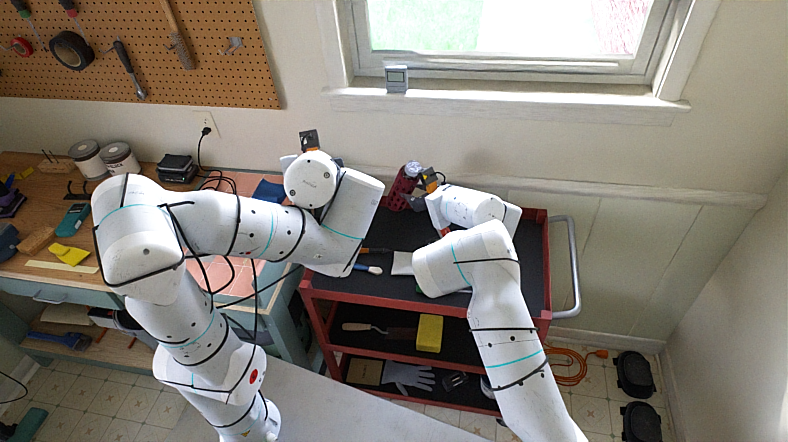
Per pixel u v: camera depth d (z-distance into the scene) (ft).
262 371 3.144
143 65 4.954
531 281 4.586
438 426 3.879
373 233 5.218
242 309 4.465
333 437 3.884
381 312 5.749
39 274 4.877
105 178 5.977
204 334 2.518
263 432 3.793
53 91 5.502
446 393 6.066
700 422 5.479
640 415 6.002
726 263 5.243
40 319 7.148
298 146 5.428
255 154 5.666
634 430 5.909
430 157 5.142
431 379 6.217
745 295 4.819
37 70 5.316
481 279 2.631
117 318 6.147
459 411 6.447
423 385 6.120
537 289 4.514
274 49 4.576
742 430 4.649
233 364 2.820
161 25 4.559
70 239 5.219
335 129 5.135
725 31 3.640
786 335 4.138
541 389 2.418
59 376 7.330
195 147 5.794
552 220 5.004
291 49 4.537
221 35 4.501
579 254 5.733
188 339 2.449
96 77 5.209
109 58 4.981
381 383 6.233
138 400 6.940
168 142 5.829
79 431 6.677
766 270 4.511
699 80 3.949
